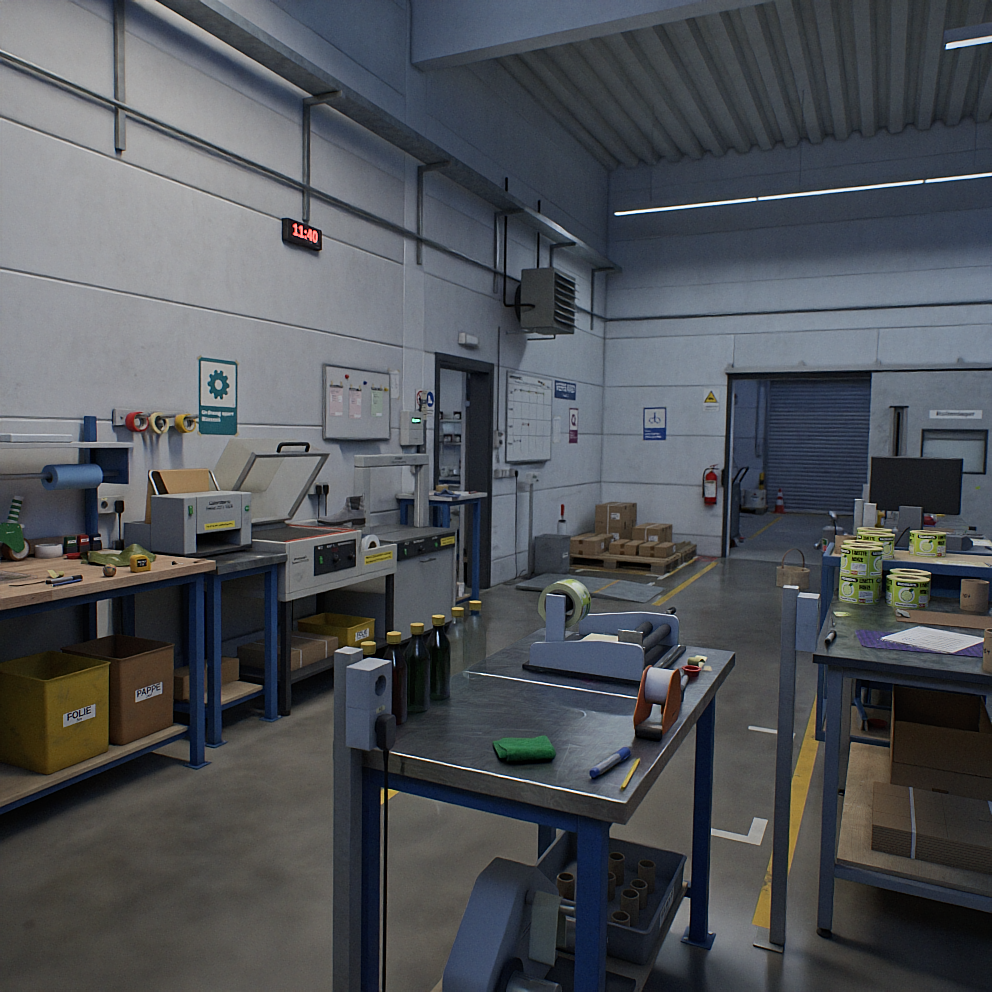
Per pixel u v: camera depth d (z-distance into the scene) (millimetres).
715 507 10229
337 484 5637
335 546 4518
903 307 9219
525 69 7865
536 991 1632
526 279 7845
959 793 2772
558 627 2111
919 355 9174
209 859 2800
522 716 1782
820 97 8452
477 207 7343
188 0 3998
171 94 4218
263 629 5027
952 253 8987
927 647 2434
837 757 2375
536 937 1739
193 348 4423
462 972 1642
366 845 1632
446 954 2308
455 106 6904
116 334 3980
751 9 6587
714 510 10236
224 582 4339
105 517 3967
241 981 2181
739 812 3219
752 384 17052
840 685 2362
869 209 9319
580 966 1444
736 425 17233
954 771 2775
